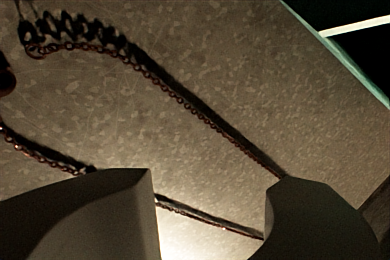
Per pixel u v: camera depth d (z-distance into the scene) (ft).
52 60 0.361
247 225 0.767
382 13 0.312
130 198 0.313
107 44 0.378
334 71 0.588
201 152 0.554
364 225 0.284
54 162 0.430
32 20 0.330
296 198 0.326
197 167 0.571
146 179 0.370
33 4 0.323
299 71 0.547
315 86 0.588
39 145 0.413
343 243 0.249
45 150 0.420
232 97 0.513
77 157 0.448
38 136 0.405
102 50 0.374
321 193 0.358
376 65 0.614
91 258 0.276
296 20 0.482
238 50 0.466
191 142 0.529
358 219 0.295
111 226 0.294
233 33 0.446
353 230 0.271
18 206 0.247
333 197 0.350
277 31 0.478
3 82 0.350
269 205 0.311
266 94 0.543
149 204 0.382
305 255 0.229
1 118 0.367
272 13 0.456
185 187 0.587
